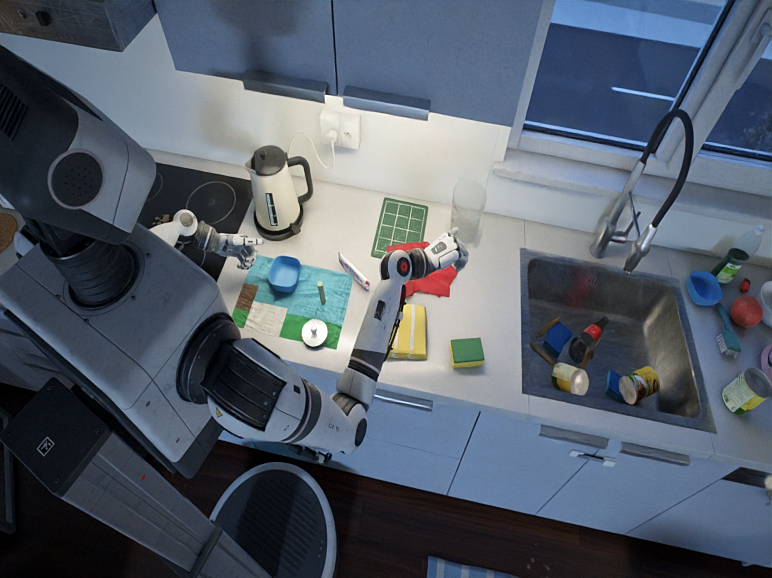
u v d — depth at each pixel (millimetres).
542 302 1607
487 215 1568
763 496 1306
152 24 1319
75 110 407
